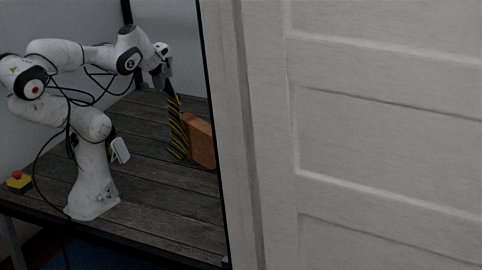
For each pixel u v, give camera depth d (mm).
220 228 2634
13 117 3016
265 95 1746
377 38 1522
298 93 1703
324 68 1617
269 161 1840
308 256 1939
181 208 2761
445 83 1473
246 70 1795
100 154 2741
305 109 1714
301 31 1616
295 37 1622
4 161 3019
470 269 1669
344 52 1569
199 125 2919
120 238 2645
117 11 3442
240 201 2024
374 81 1562
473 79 1436
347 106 1644
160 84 2792
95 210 2783
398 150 1625
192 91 3530
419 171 1620
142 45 2690
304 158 1787
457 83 1458
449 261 1691
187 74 3494
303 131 1748
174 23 3384
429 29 1449
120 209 2793
